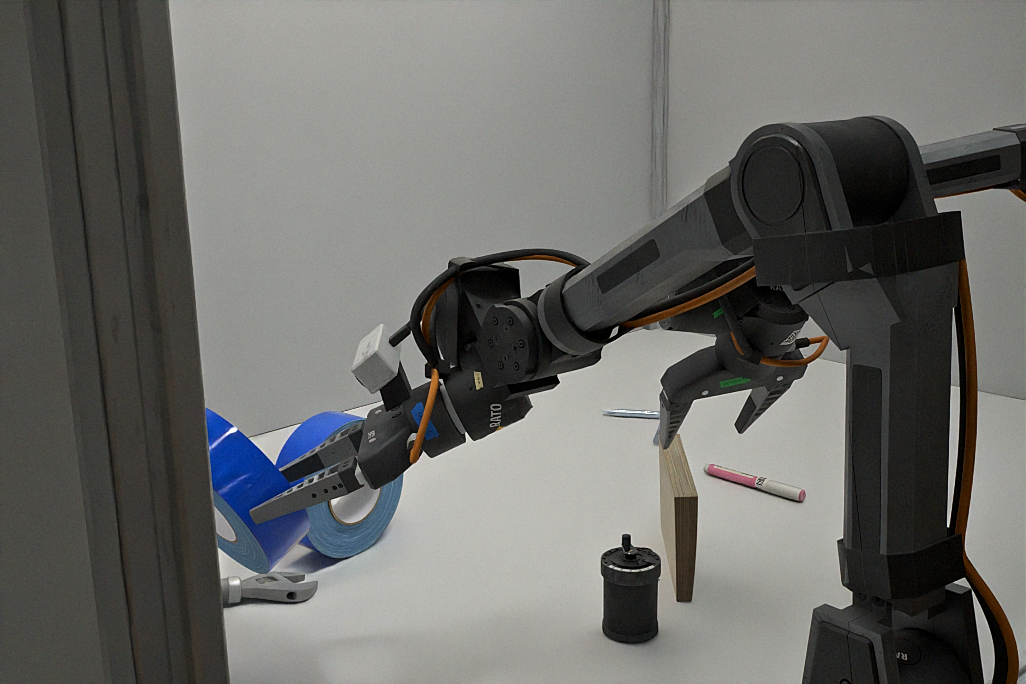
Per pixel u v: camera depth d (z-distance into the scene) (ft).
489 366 2.711
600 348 2.717
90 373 0.671
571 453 4.834
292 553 3.928
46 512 0.734
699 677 3.110
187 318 0.708
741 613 3.454
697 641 3.297
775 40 6.029
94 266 0.662
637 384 5.794
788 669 3.141
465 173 5.732
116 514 0.700
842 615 1.967
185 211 0.696
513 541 3.987
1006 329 5.422
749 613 3.453
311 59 5.007
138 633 0.722
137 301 0.699
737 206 1.983
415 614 3.488
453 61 5.556
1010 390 5.464
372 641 3.334
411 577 3.732
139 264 0.696
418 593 3.621
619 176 6.535
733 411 5.341
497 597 3.585
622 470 4.630
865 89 5.712
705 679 3.100
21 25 0.619
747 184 1.948
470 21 5.586
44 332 0.678
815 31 5.852
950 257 1.901
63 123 0.635
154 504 0.731
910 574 1.914
